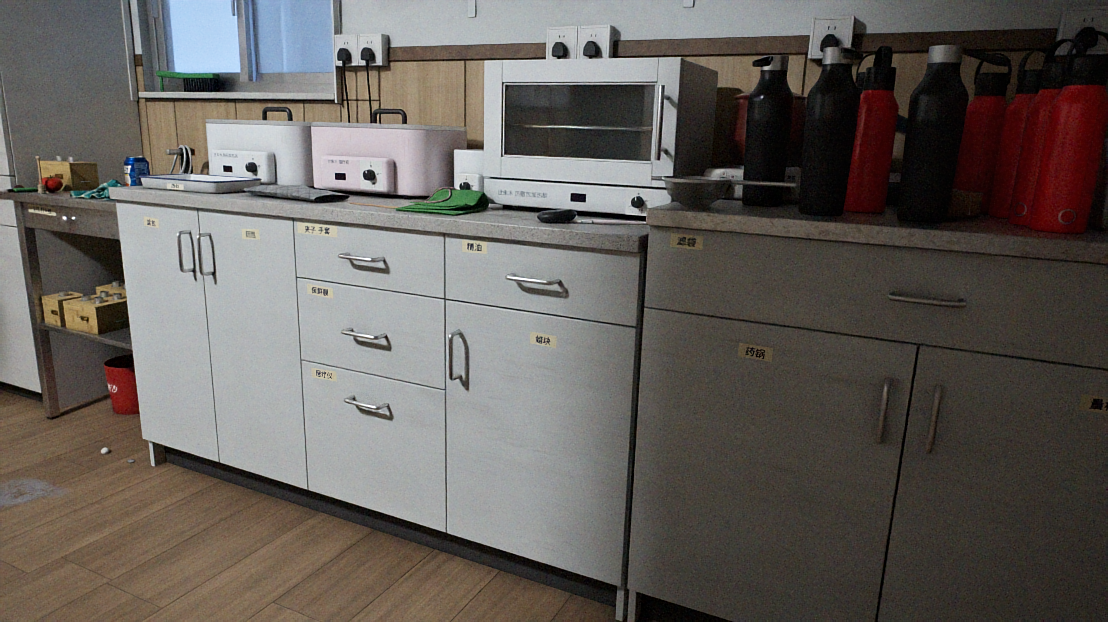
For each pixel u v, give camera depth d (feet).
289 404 5.799
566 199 5.085
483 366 4.892
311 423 5.732
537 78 5.000
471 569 5.408
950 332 3.604
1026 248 3.351
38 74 7.543
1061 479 3.519
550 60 4.932
